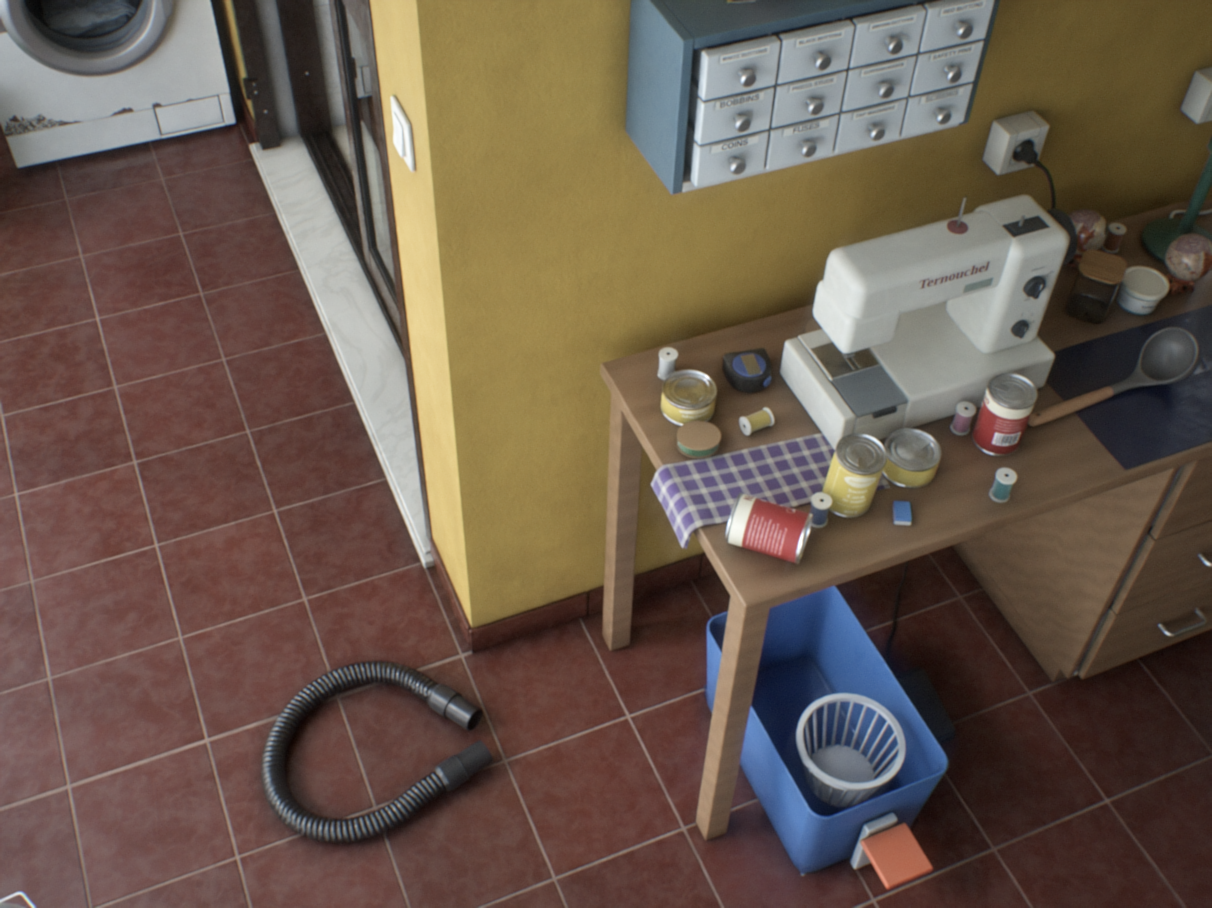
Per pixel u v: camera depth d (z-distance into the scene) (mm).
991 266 1989
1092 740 2637
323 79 3700
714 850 2461
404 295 2327
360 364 3218
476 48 1749
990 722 2657
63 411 3129
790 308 2374
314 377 3227
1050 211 2057
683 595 2837
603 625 2729
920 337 2154
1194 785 2579
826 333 2153
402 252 2233
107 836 2442
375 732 2600
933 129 1963
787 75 1754
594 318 2193
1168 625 2636
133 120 3738
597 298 2163
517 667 2707
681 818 2501
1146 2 2189
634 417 2123
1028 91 2226
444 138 1828
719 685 2137
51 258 3481
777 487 2033
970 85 1903
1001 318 2070
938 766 2350
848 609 2522
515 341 2157
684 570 2823
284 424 3123
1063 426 2139
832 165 2164
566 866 2432
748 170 1846
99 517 2926
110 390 3178
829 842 2335
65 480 2994
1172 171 2540
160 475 3010
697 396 2104
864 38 1762
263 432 3105
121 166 3745
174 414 3133
